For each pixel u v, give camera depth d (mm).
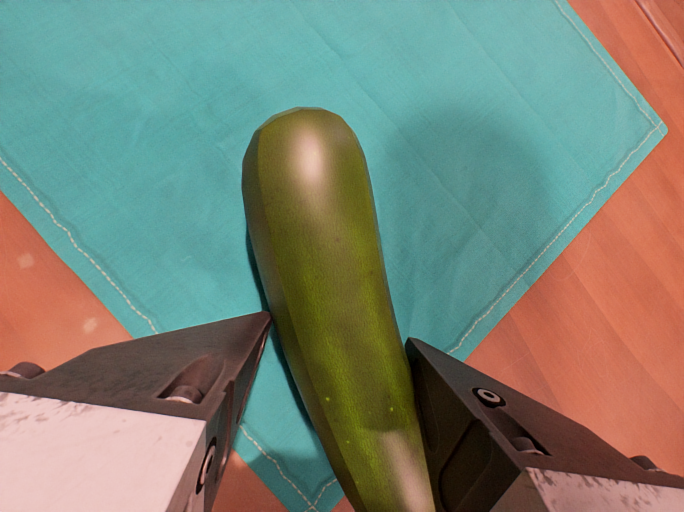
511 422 68
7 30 121
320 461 124
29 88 120
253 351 79
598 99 179
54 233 115
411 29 158
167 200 124
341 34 150
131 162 124
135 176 123
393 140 149
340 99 146
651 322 167
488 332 146
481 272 149
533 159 164
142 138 126
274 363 125
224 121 132
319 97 143
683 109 194
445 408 78
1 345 109
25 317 111
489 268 150
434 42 161
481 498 58
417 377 101
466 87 161
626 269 169
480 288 148
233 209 129
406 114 152
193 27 136
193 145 128
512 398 78
